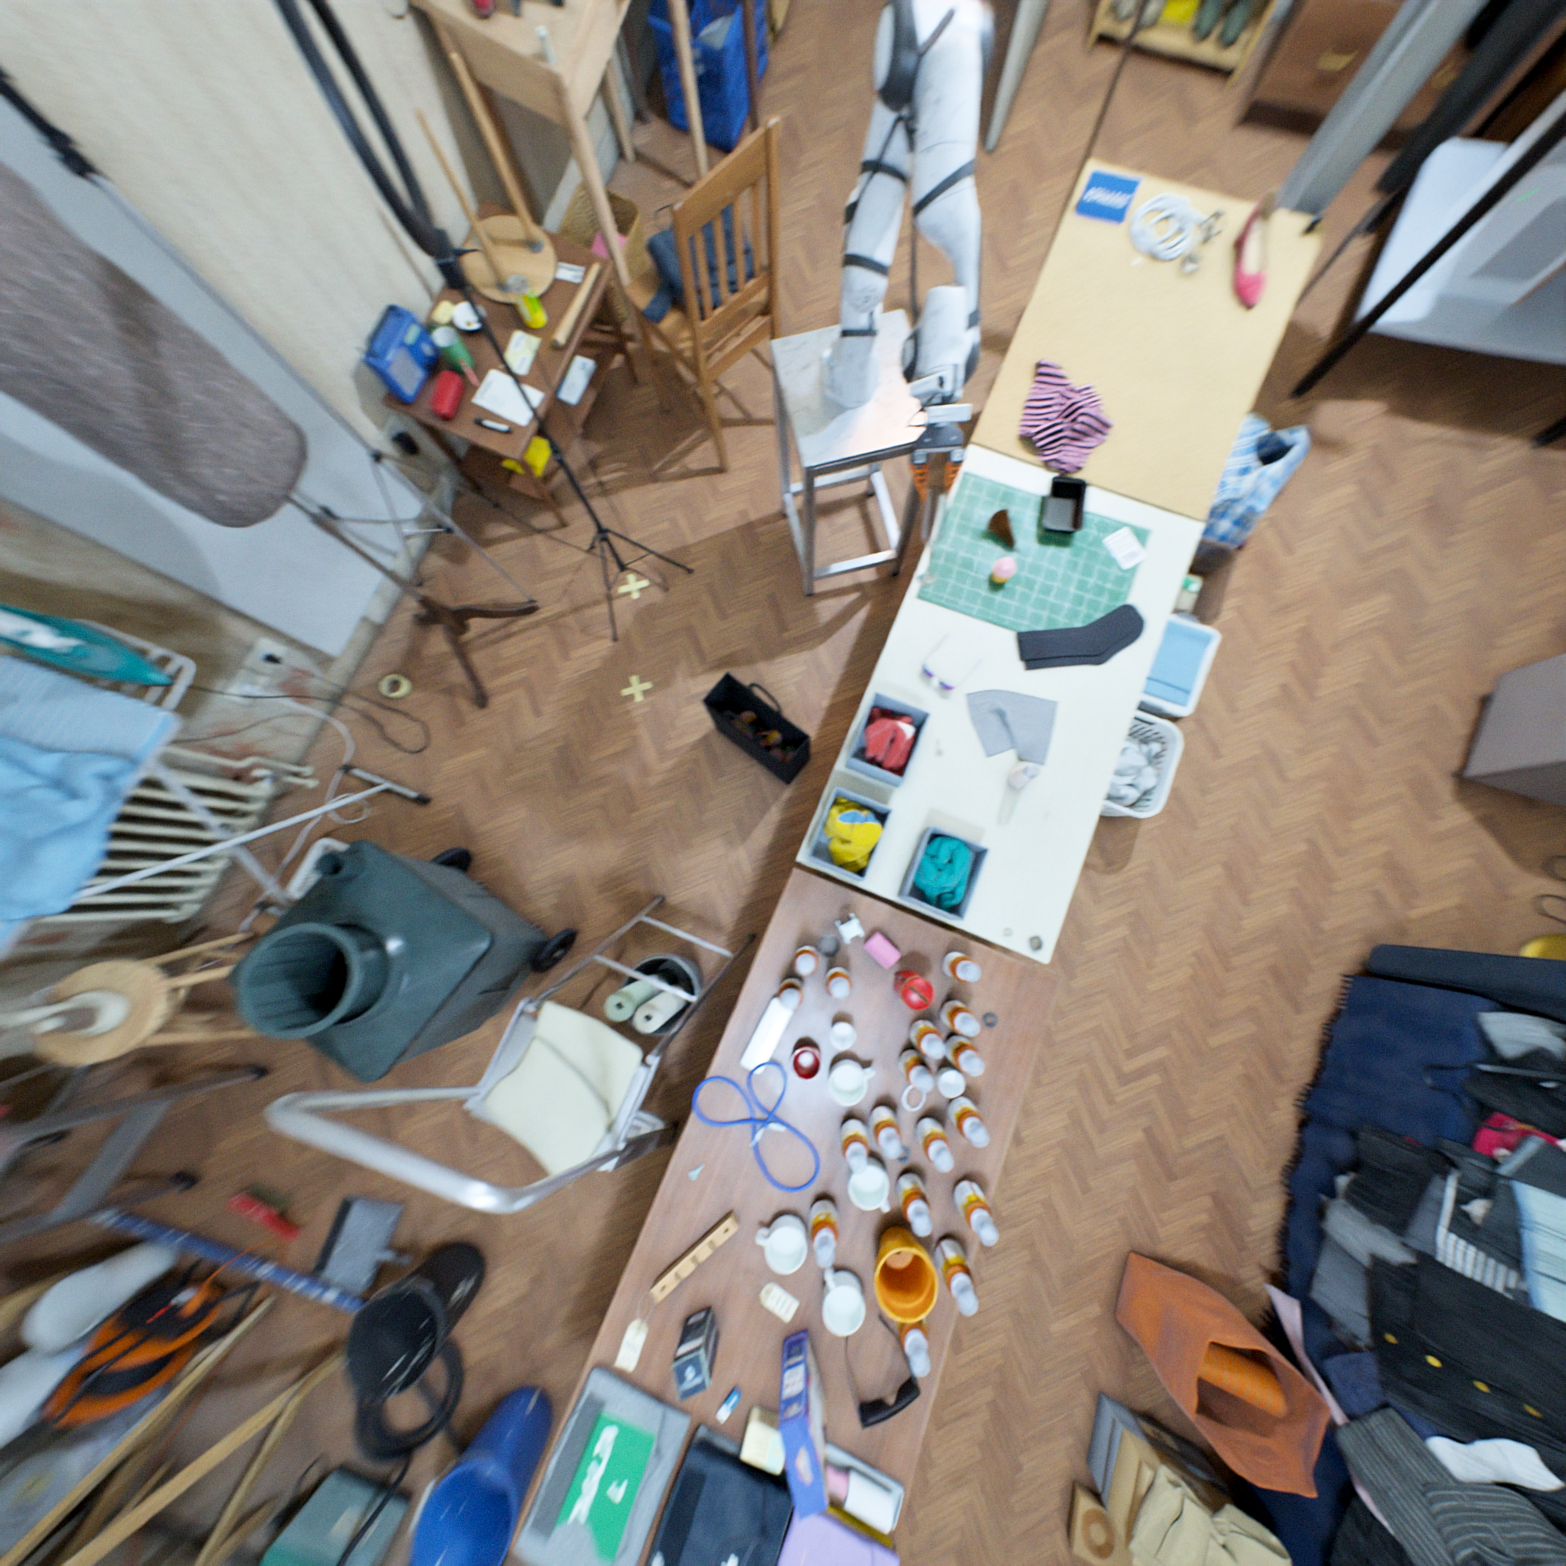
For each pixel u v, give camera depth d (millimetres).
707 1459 1228
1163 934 2177
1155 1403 1954
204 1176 2045
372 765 2262
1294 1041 2122
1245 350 1687
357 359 1961
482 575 2387
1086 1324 1981
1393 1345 1628
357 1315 1749
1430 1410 1562
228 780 2065
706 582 2389
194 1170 2048
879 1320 1307
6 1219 2023
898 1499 1258
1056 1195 2038
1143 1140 2067
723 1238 1304
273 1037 1365
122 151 1473
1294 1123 2081
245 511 1391
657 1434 1261
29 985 1854
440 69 1974
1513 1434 1517
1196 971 2157
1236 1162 2060
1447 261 2229
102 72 1437
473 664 2328
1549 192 2071
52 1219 1787
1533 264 2199
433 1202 2028
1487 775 2140
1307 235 1735
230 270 1652
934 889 1388
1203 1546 1653
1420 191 2363
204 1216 2027
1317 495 2454
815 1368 1277
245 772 2103
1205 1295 1832
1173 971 2156
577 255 2117
